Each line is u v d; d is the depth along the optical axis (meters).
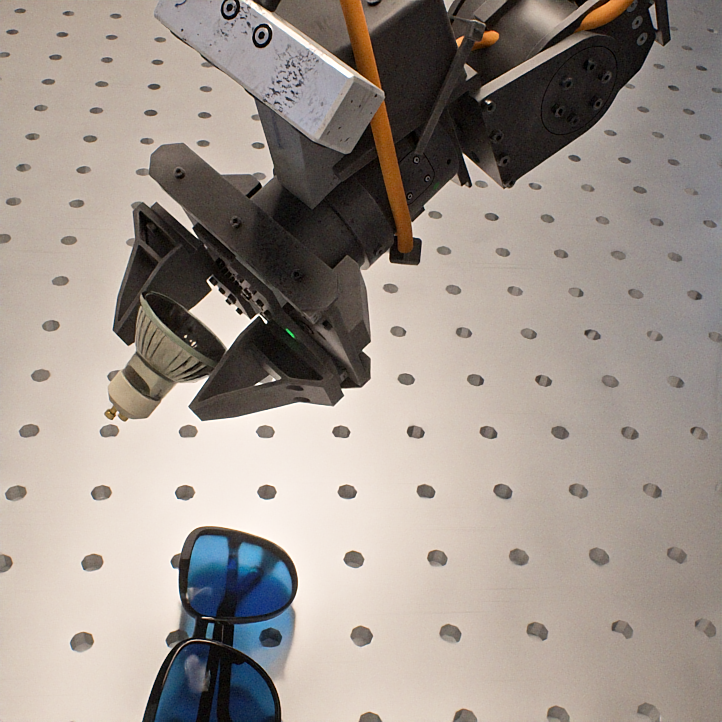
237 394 0.403
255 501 0.587
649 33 0.439
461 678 0.516
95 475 0.590
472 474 0.619
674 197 0.882
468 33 0.377
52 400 0.631
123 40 0.999
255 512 0.582
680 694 0.521
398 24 0.363
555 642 0.537
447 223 0.818
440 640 0.531
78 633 0.514
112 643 0.511
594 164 0.910
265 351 0.420
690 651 0.541
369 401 0.658
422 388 0.672
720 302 0.775
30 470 0.588
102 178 0.817
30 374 0.646
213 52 0.338
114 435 0.628
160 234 0.452
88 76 0.939
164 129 0.883
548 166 0.900
